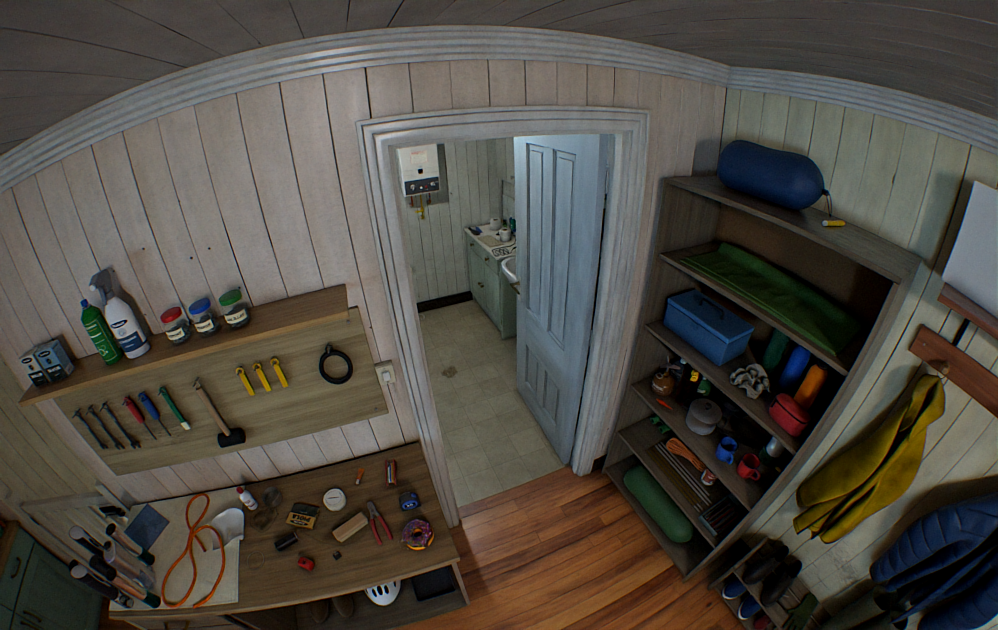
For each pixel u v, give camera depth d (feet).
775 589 3.502
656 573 5.164
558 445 7.441
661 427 6.106
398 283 3.541
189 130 2.163
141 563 2.583
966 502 1.421
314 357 3.561
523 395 9.017
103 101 1.600
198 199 2.458
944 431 1.937
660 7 1.689
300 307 3.025
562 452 7.301
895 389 2.545
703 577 4.911
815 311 3.089
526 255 6.924
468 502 6.774
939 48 0.672
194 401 3.222
